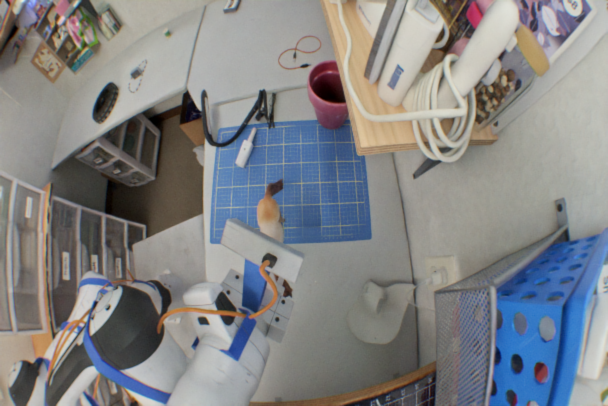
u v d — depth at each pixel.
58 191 0.685
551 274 0.065
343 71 0.209
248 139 0.557
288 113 0.594
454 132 0.183
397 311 0.472
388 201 0.539
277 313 0.268
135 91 0.645
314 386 0.444
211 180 0.556
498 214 0.211
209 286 0.195
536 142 0.130
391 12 0.122
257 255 0.201
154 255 0.680
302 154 0.564
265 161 0.561
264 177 0.552
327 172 0.553
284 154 0.564
